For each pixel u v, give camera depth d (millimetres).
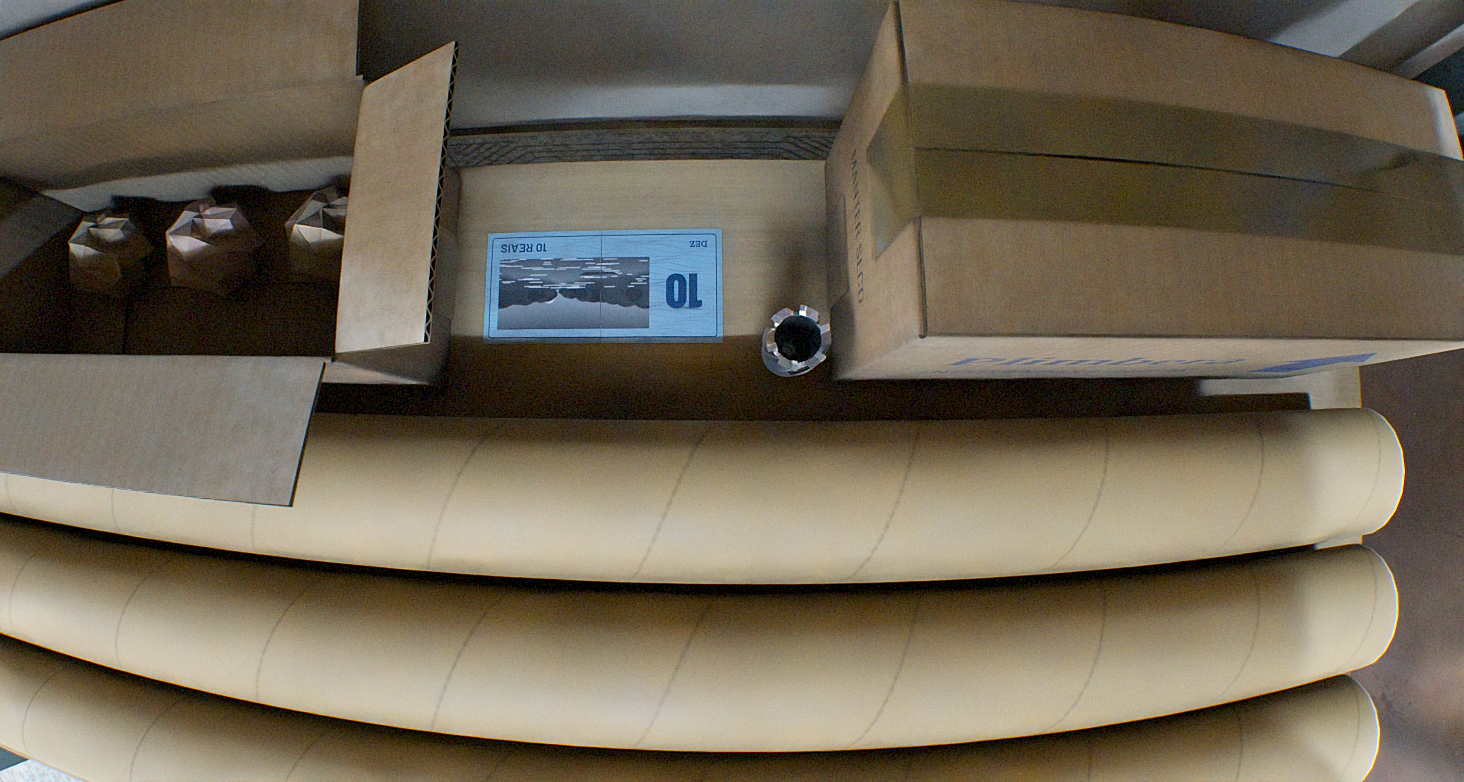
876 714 294
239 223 388
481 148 524
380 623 320
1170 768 282
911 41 232
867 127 289
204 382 271
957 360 278
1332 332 207
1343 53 302
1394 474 283
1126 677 285
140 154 349
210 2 289
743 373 395
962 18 232
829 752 330
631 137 506
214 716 333
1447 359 361
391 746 328
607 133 502
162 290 425
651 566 320
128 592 328
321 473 326
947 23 232
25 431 265
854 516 306
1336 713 278
